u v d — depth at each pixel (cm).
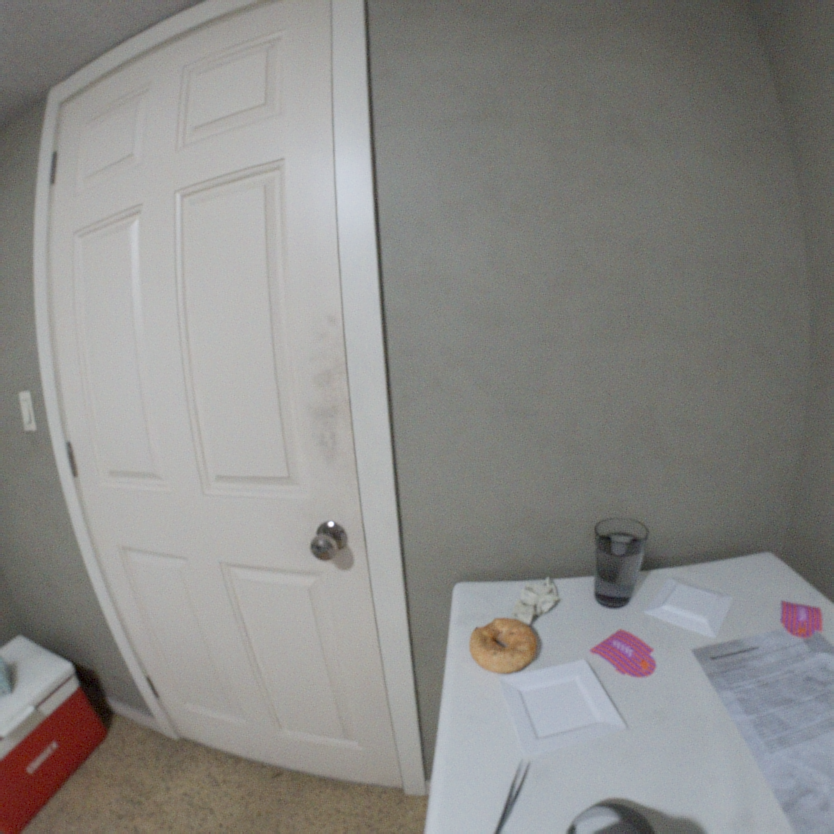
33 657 85.1
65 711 80.0
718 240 54.9
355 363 66.1
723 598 46.6
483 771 29.3
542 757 29.9
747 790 19.4
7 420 86.7
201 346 71.9
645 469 63.7
